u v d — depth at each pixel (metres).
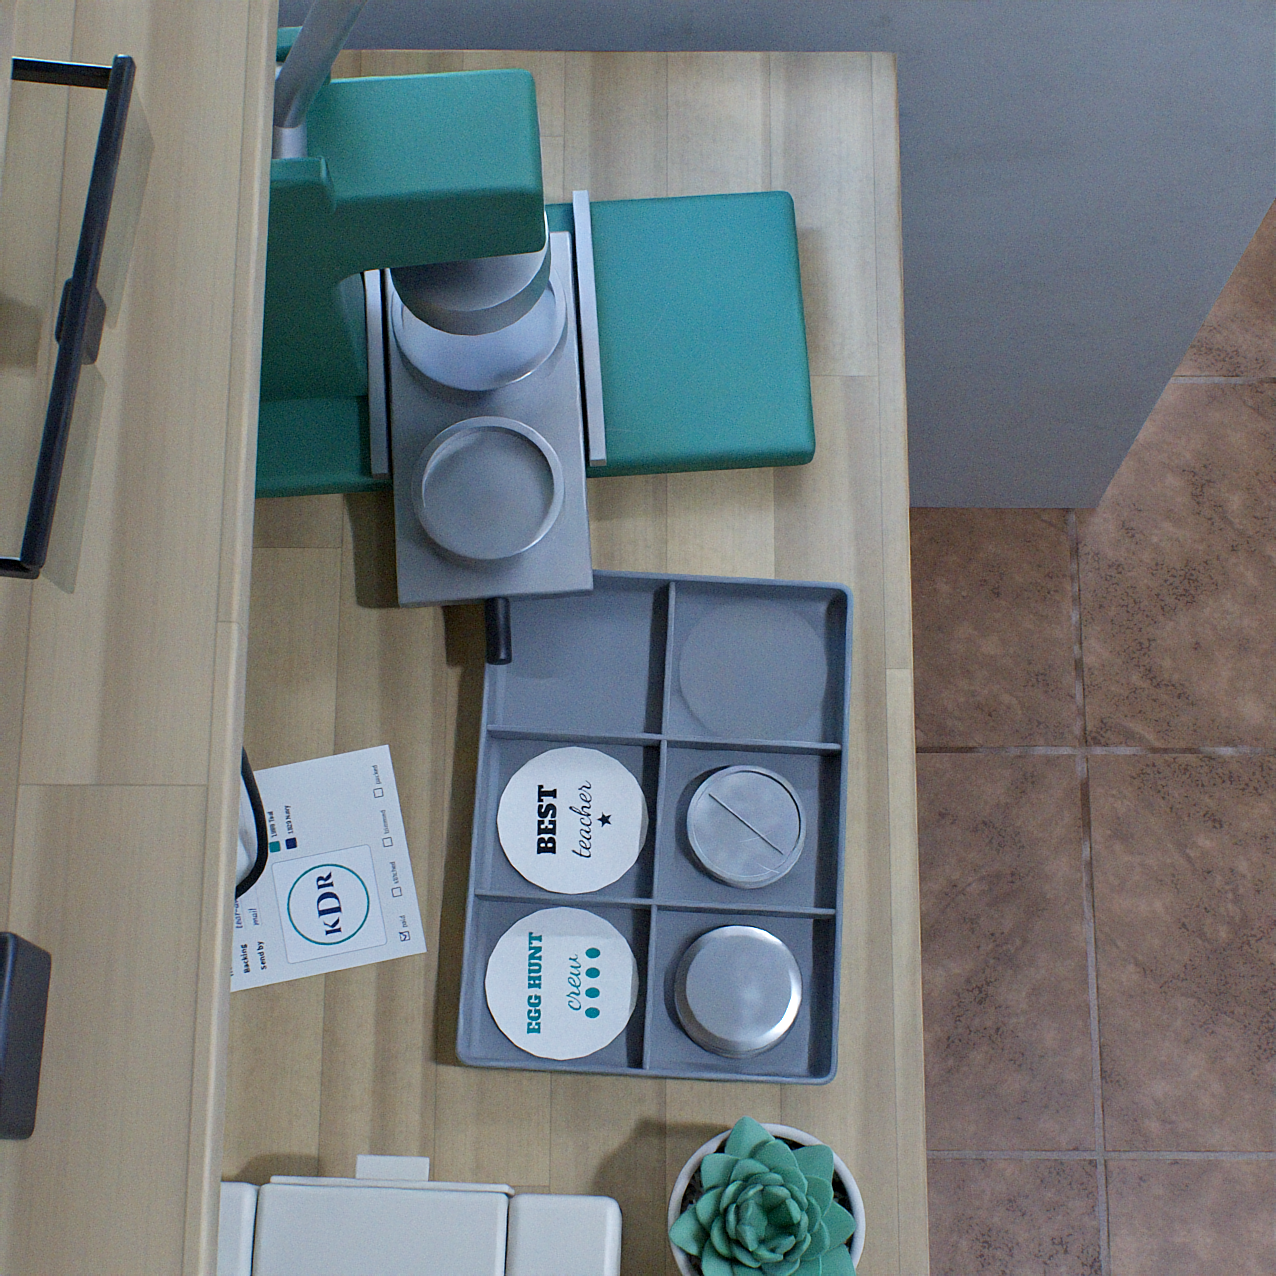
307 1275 0.937
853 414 1.155
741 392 1.130
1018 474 1.955
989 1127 1.902
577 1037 1.071
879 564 1.135
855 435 1.152
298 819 1.100
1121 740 1.986
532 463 1.095
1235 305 2.088
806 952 1.083
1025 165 1.417
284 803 1.102
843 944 1.087
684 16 1.252
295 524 1.139
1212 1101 1.908
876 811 1.104
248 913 1.089
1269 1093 1.910
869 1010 1.080
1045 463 1.928
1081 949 1.940
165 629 0.658
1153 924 1.945
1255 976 1.935
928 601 2.016
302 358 1.076
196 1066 0.627
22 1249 0.614
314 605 1.128
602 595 1.127
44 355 0.679
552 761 1.104
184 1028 0.629
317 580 1.132
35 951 0.614
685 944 1.084
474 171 0.930
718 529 1.139
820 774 1.105
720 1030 1.062
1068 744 1.984
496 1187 0.970
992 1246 1.878
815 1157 0.988
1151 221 1.491
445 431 1.090
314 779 1.105
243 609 0.668
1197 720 1.990
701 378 1.132
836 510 1.142
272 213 0.919
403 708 1.115
